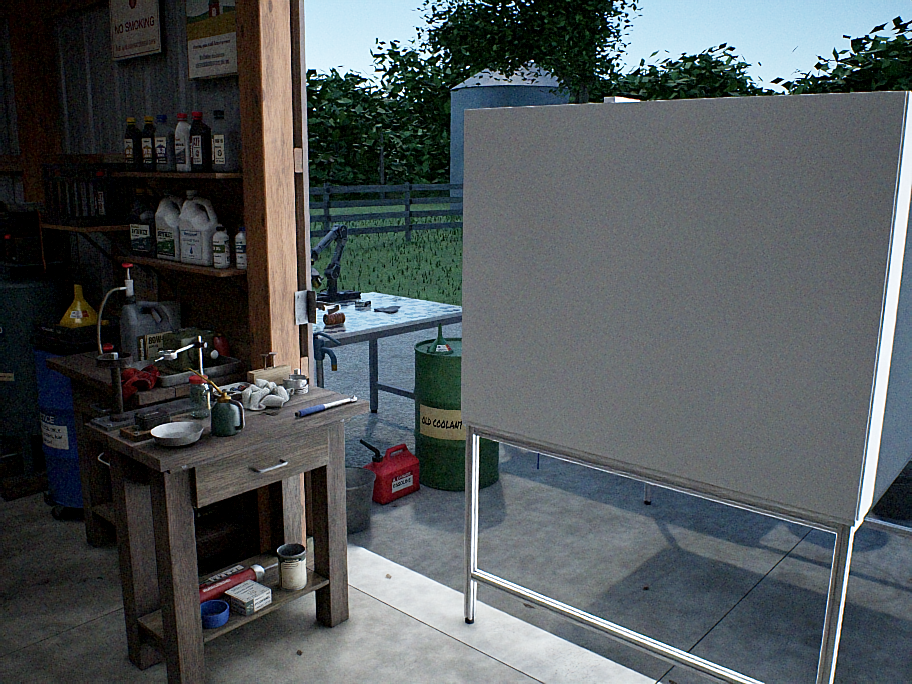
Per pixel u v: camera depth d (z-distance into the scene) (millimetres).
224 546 3338
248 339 3378
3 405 4074
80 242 4433
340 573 2951
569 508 4031
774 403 2104
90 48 4029
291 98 2968
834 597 2102
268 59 2868
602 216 2347
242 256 3137
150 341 3220
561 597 3187
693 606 3121
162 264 3327
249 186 3001
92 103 4099
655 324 2292
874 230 1882
